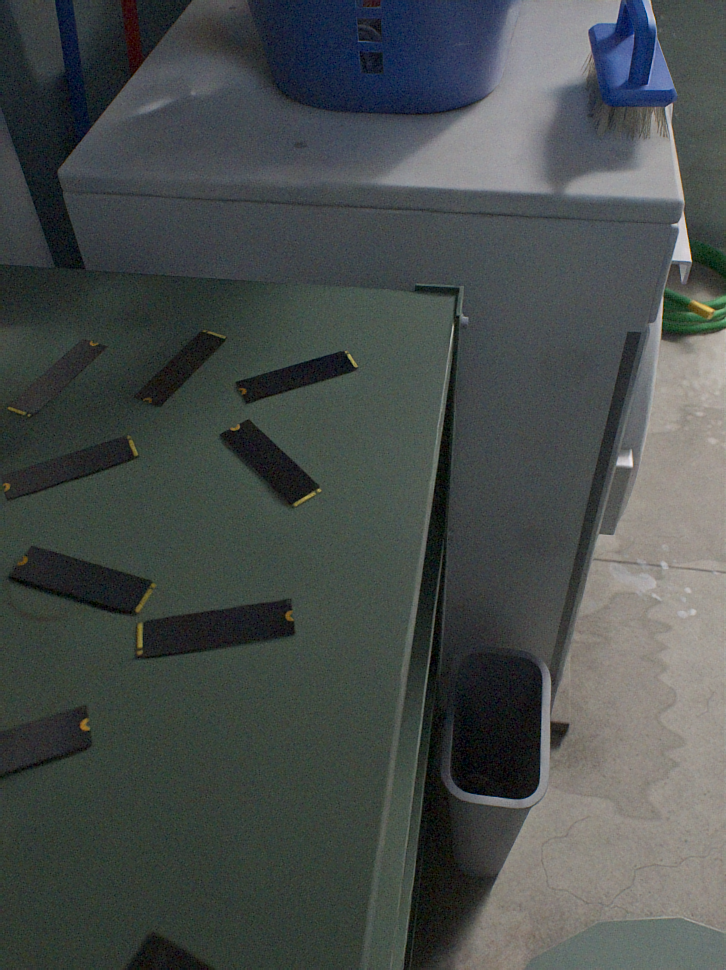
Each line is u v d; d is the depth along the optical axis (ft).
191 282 2.177
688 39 6.082
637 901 3.802
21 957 1.144
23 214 2.629
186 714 1.374
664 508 5.311
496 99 2.643
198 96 2.722
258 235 2.478
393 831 2.042
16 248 2.672
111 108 2.683
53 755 1.328
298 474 1.713
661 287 2.418
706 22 5.987
